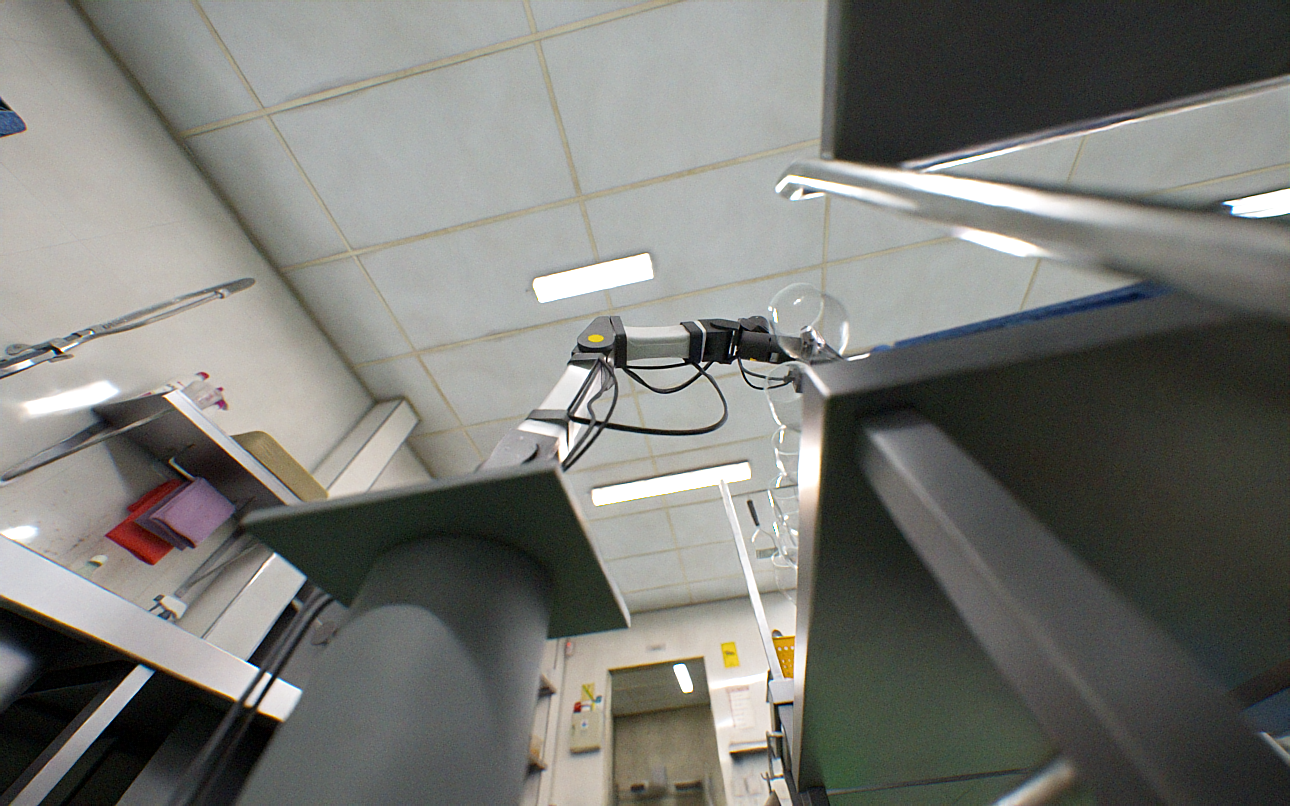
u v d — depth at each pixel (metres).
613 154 1.758
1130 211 0.116
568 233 1.940
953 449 0.213
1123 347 0.231
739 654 3.600
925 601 0.396
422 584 0.249
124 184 1.454
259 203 1.802
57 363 1.209
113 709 0.742
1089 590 0.148
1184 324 0.229
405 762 0.183
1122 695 0.123
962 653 0.475
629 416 2.615
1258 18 0.279
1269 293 0.090
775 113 1.700
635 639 3.893
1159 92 0.302
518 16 1.488
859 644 0.447
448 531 0.279
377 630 0.227
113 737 1.054
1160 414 0.263
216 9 1.440
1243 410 0.265
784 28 1.544
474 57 1.546
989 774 0.900
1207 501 0.322
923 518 0.196
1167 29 0.280
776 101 1.676
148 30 1.463
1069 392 0.248
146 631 0.797
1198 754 0.111
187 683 0.847
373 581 0.262
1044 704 0.142
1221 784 0.106
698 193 1.865
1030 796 0.173
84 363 1.265
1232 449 0.287
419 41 1.515
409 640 0.222
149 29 1.461
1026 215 0.143
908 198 0.203
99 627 0.738
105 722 0.730
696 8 1.499
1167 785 0.107
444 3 1.459
